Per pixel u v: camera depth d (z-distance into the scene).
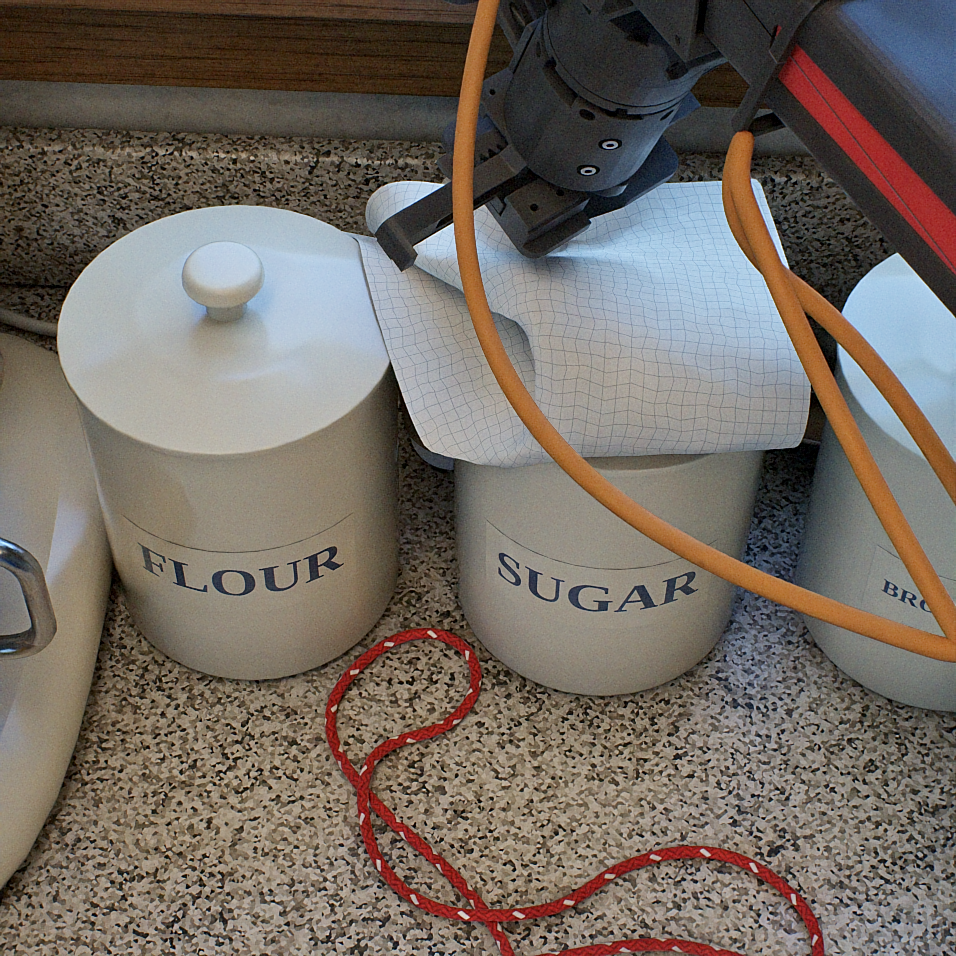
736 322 0.765
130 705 0.906
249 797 0.877
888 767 0.889
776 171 0.984
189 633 0.888
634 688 0.903
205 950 0.832
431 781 0.883
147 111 0.993
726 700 0.911
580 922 0.841
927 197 0.512
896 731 0.901
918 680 0.887
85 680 0.887
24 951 0.831
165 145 0.992
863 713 0.907
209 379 0.794
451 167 0.737
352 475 0.828
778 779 0.885
